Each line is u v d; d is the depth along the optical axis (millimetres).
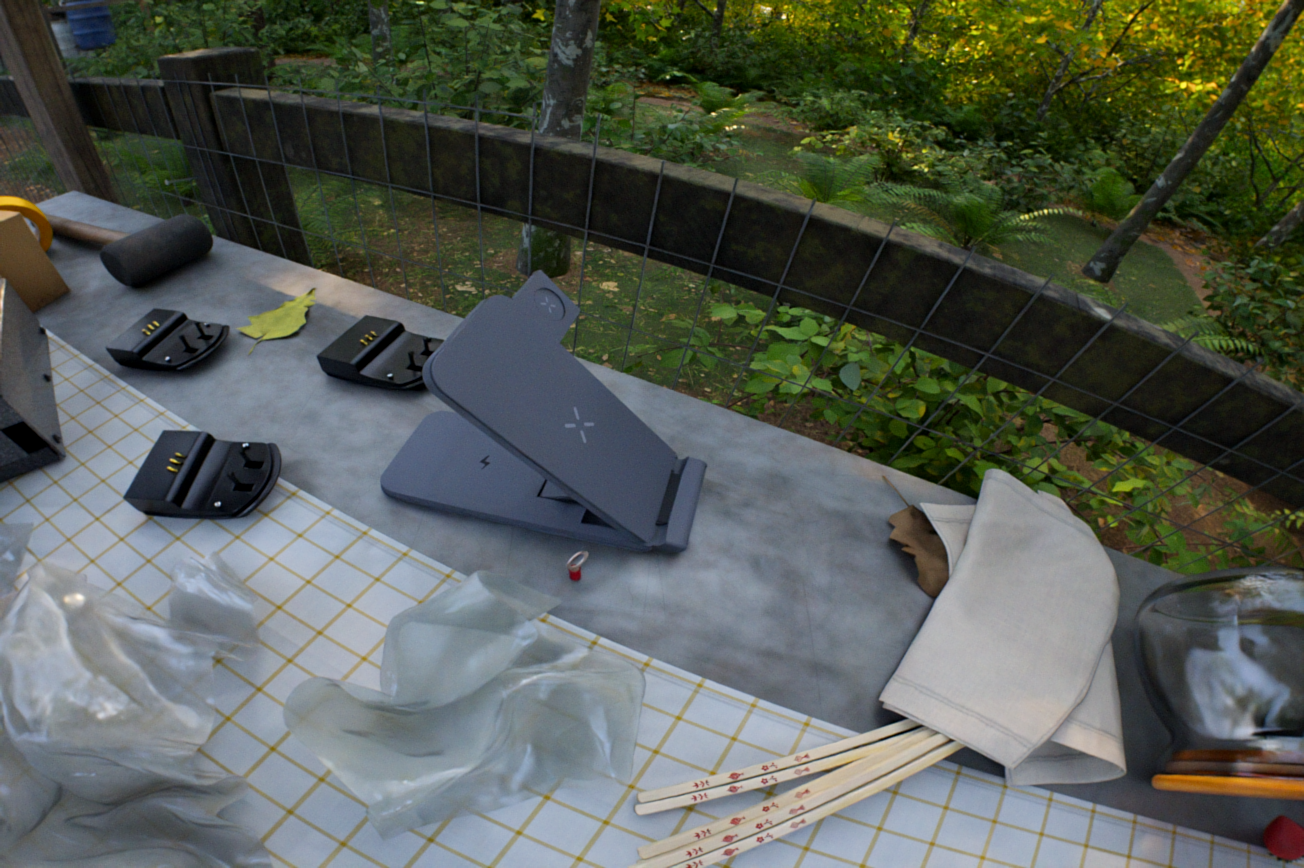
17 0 426
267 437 348
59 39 5607
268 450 324
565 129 1598
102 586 250
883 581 315
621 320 1876
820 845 197
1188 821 197
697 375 1697
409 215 2351
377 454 349
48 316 419
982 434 970
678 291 2055
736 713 247
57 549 260
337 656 247
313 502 314
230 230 672
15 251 381
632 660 265
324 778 200
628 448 319
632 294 2007
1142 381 326
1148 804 207
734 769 225
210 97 495
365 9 5776
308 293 475
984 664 254
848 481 373
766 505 352
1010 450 1222
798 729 242
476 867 180
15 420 266
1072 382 355
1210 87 3614
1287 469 308
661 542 310
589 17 1319
